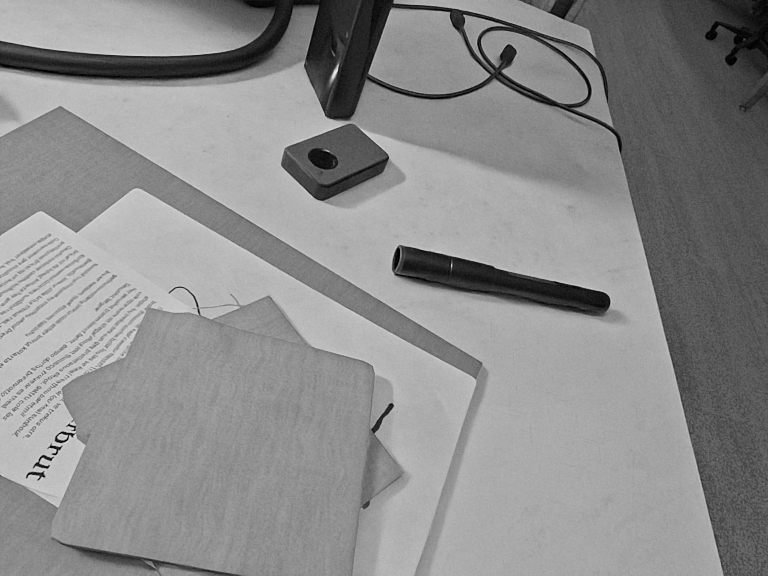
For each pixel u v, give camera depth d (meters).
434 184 0.404
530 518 0.272
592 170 0.486
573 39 0.647
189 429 0.232
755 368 1.733
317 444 0.246
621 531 0.284
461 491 0.269
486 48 0.561
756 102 2.953
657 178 2.252
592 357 0.351
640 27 3.267
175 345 0.252
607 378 0.344
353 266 0.333
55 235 0.276
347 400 0.264
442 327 0.327
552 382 0.328
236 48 0.426
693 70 3.123
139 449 0.221
